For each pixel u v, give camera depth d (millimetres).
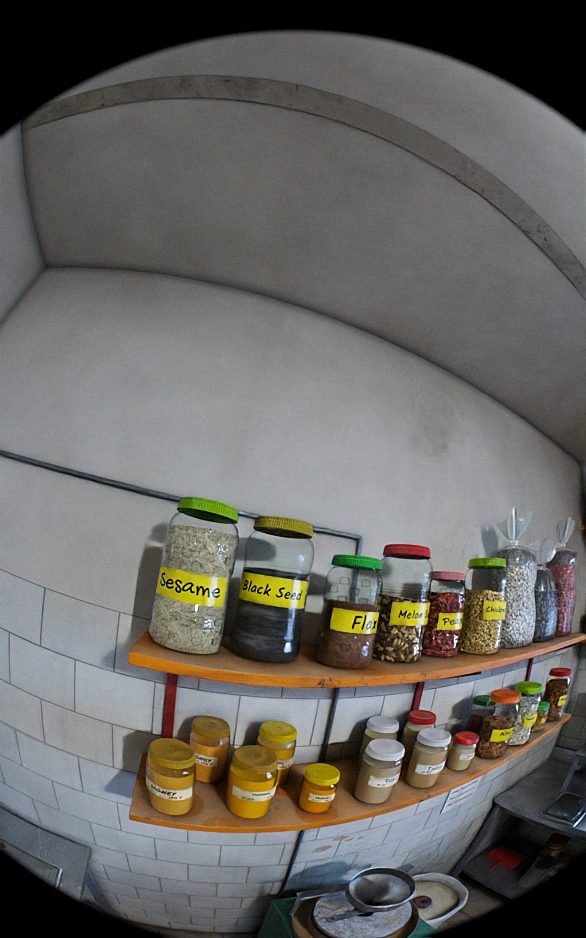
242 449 745
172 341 753
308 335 894
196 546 462
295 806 394
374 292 803
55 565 545
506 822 692
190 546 460
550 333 702
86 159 302
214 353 782
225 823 309
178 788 319
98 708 492
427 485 897
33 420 587
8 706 392
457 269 633
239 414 764
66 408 624
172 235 643
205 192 507
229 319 823
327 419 838
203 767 441
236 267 774
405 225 549
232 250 709
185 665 371
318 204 538
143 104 187
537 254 466
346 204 526
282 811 373
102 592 571
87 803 371
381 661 559
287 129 325
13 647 452
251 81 178
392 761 460
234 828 300
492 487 1004
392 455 880
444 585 839
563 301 561
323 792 389
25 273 570
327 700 661
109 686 519
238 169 442
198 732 472
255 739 585
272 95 224
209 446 722
